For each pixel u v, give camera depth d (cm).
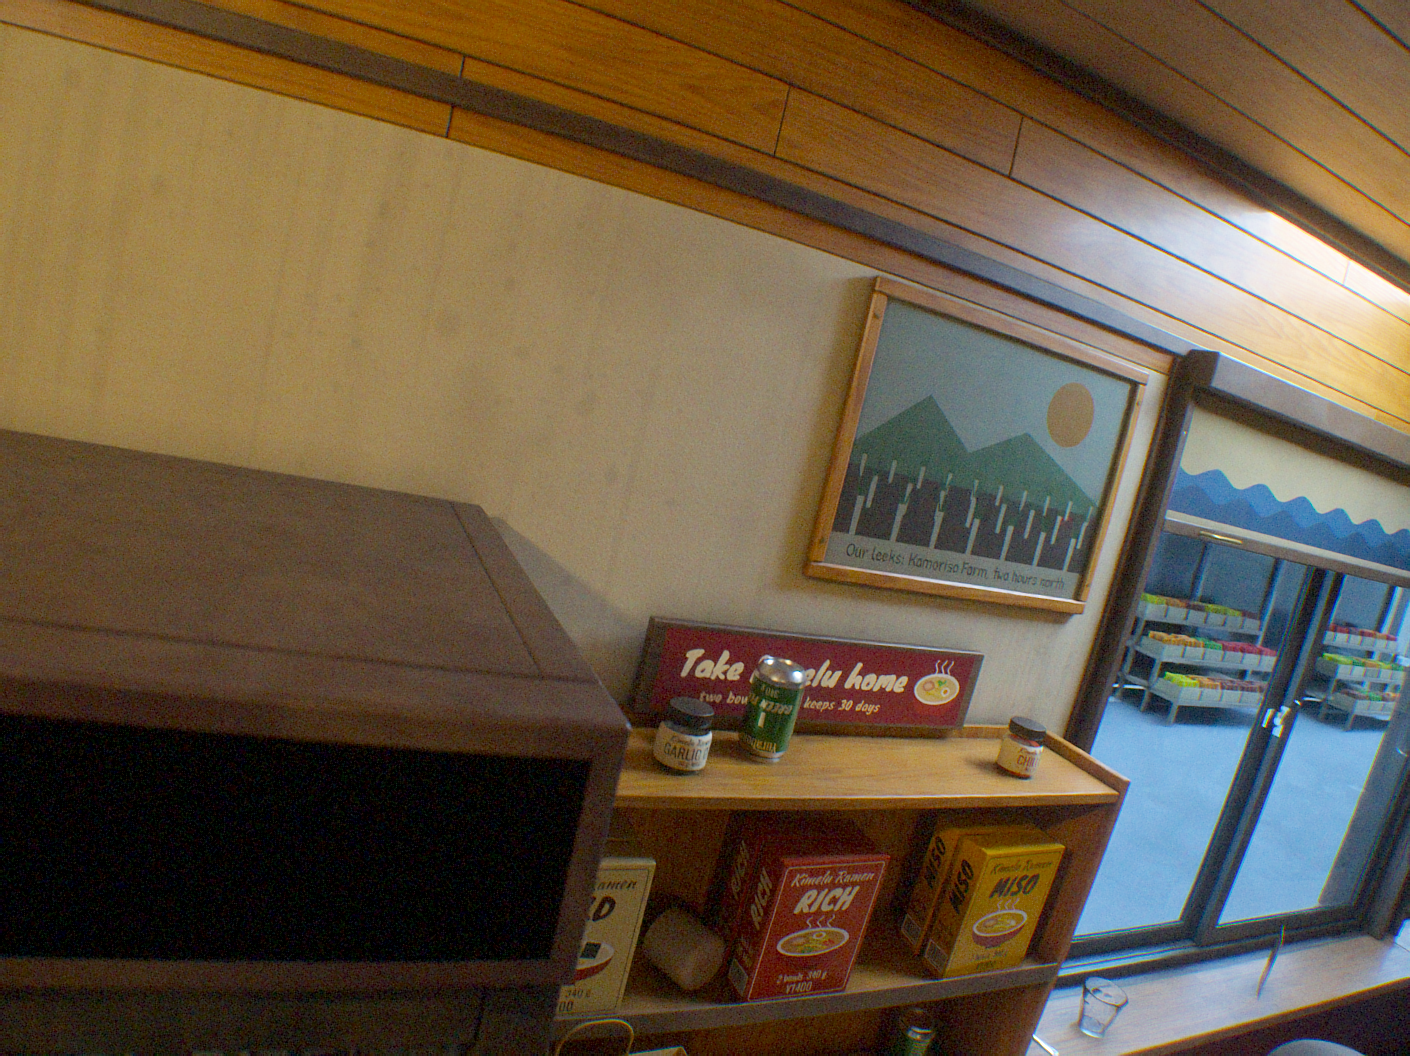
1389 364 159.9
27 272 78.0
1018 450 126.4
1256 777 182.4
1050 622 137.9
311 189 86.0
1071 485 132.0
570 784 45.9
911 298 112.9
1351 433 148.6
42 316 79.3
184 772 38.4
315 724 40.3
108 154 78.3
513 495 101.5
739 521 112.9
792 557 117.0
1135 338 130.5
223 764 39.0
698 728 98.9
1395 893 210.6
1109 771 125.7
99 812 37.3
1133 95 118.5
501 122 91.3
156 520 61.2
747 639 112.7
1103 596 141.4
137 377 83.9
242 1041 43.6
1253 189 132.5
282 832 40.8
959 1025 143.3
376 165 87.8
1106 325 127.4
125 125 78.3
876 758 117.5
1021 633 136.0
